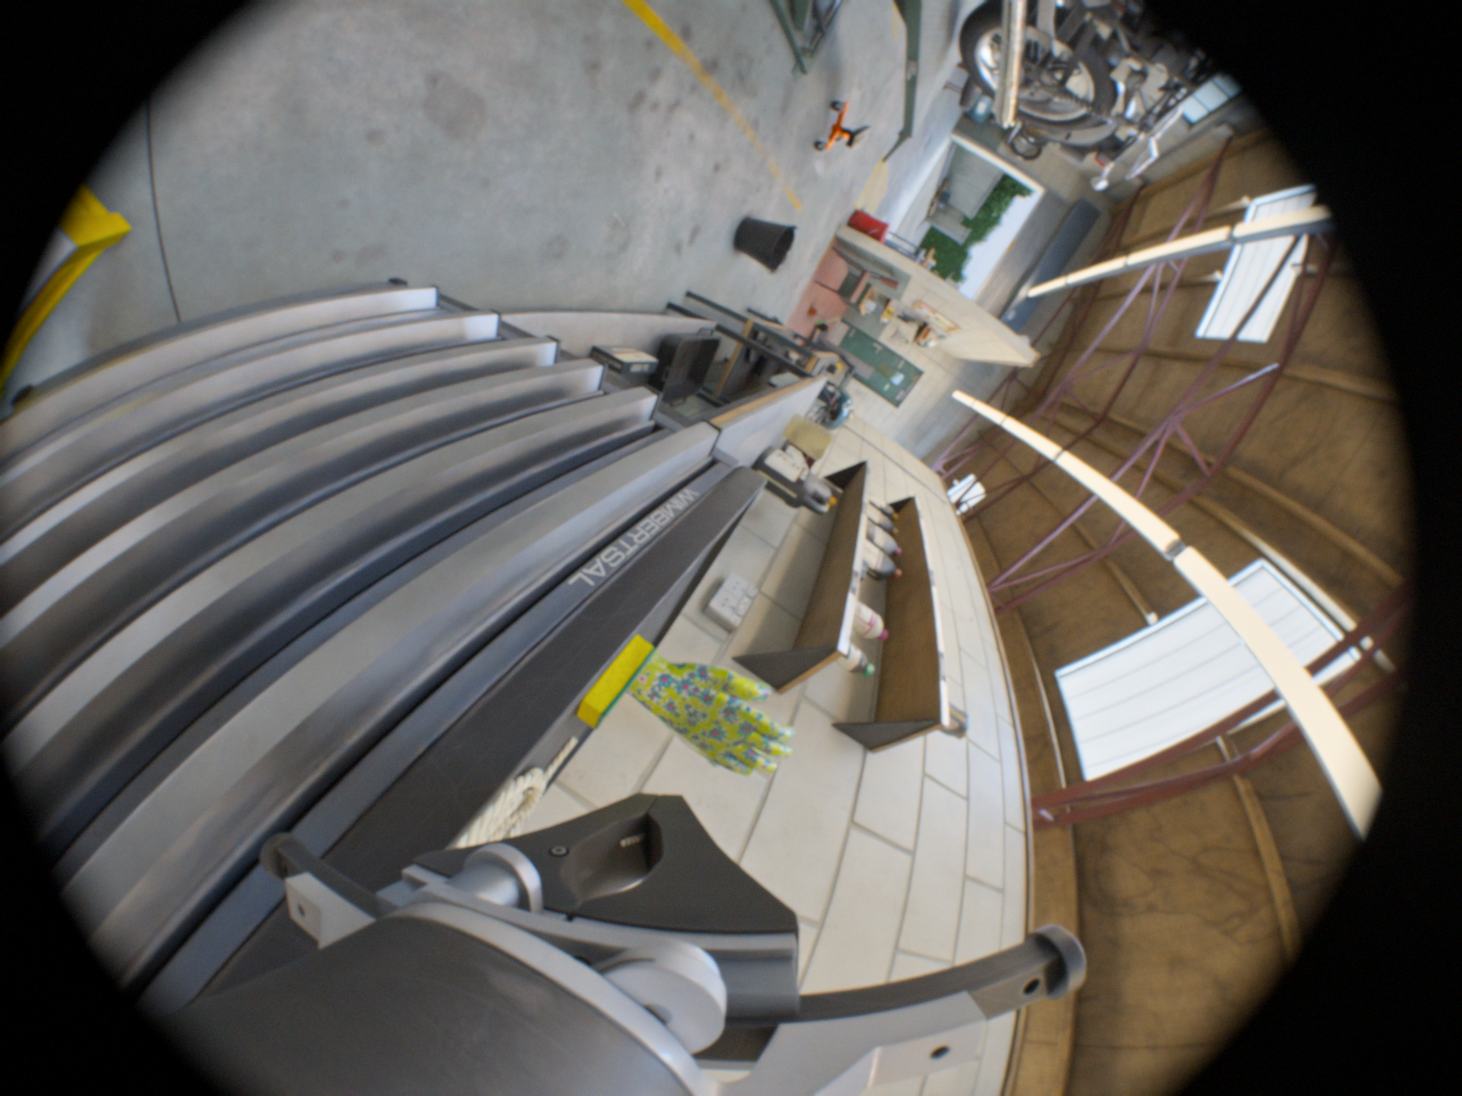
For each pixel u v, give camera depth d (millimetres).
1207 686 811
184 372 121
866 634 814
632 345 1072
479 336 344
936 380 5673
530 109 401
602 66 390
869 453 2483
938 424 6110
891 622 1035
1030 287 3580
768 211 1498
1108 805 916
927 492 2551
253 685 78
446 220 497
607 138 600
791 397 852
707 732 358
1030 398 4726
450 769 102
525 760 117
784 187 1406
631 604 187
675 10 305
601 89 451
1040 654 2143
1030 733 1789
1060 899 849
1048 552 2699
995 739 922
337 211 296
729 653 778
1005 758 875
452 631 130
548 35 253
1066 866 915
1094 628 1792
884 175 2294
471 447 177
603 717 250
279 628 98
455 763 104
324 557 114
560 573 192
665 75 499
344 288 344
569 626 164
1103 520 2196
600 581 194
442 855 54
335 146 200
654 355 1230
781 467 1013
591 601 179
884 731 665
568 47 303
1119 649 1522
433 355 229
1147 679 1225
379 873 66
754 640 830
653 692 357
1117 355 2446
